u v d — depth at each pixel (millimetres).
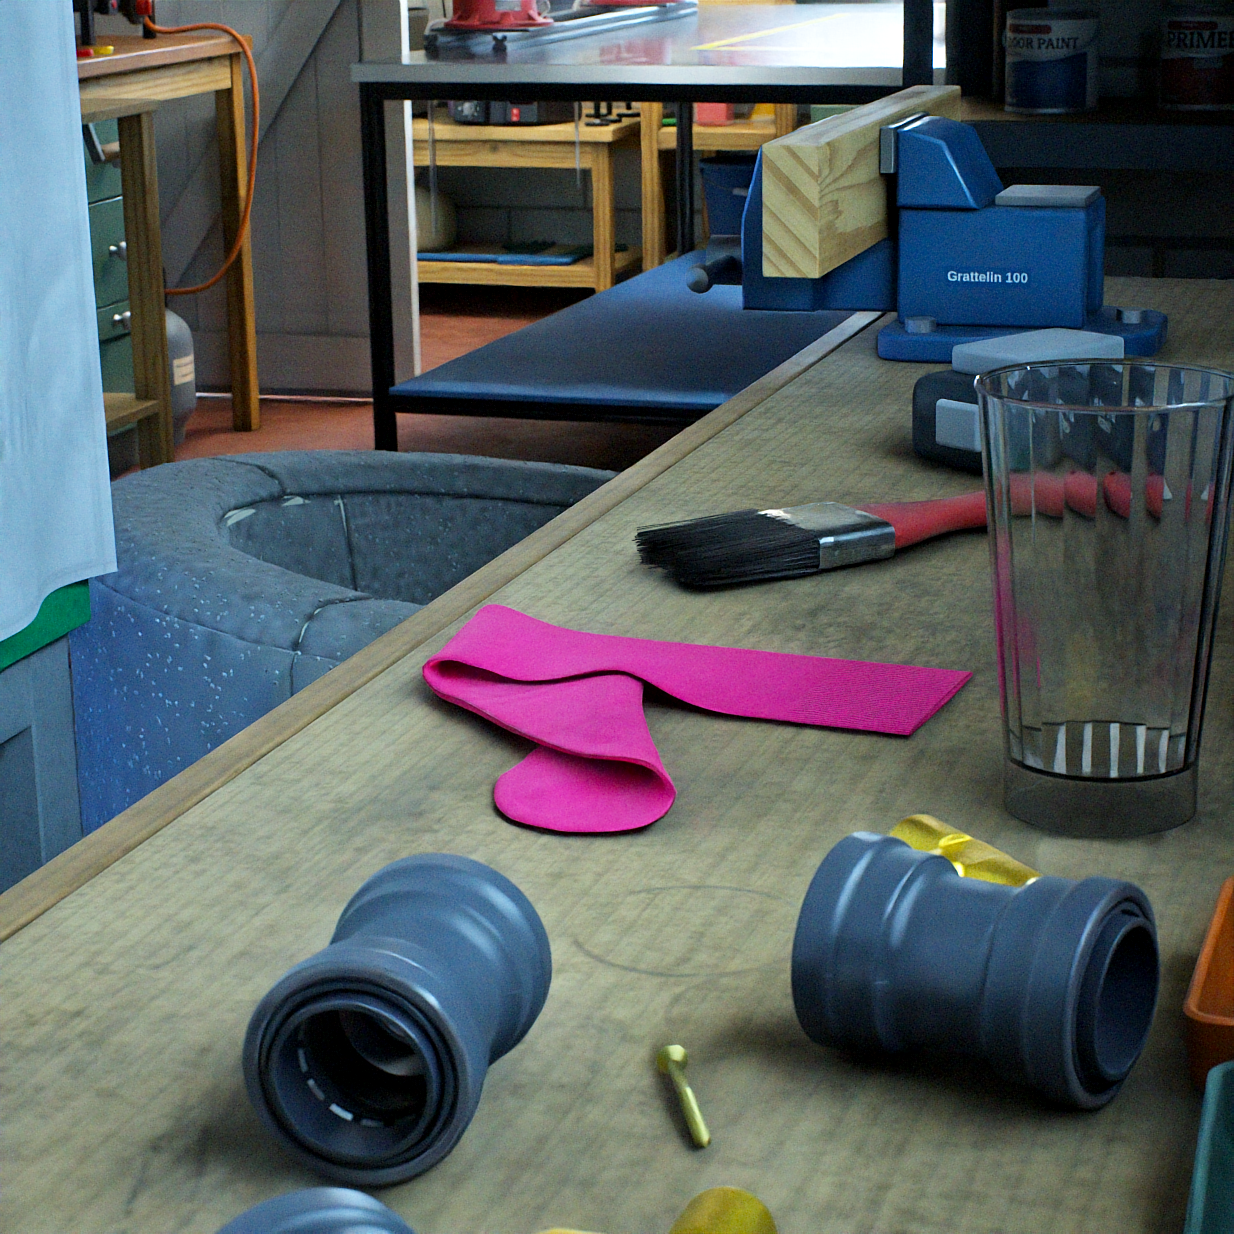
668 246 7594
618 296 6126
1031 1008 620
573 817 837
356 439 5813
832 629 1047
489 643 989
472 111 7098
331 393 6219
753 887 787
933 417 1304
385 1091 636
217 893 791
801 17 6080
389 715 952
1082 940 619
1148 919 650
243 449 5736
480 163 7164
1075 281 1580
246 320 5853
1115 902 631
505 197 7738
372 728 938
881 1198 604
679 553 1106
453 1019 597
